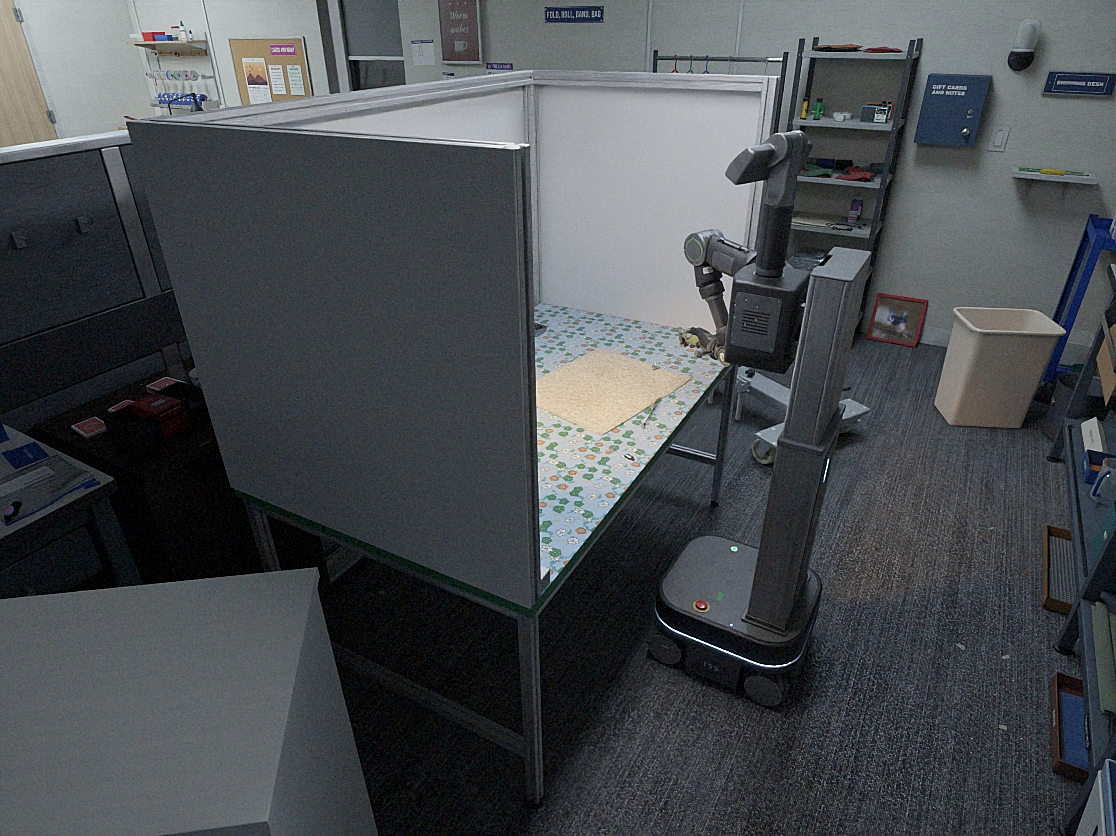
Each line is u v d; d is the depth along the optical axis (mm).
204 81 6278
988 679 2052
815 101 3901
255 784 855
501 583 1372
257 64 5847
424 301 1141
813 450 1615
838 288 1442
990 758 1832
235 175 1227
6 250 1674
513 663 2135
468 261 1060
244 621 1091
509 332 1083
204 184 1278
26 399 1792
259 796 841
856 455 3113
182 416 1751
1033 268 3722
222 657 1029
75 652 1038
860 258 1547
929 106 3528
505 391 1142
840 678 2067
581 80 2305
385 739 1912
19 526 1350
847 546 2582
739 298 1598
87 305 1869
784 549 1779
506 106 2359
